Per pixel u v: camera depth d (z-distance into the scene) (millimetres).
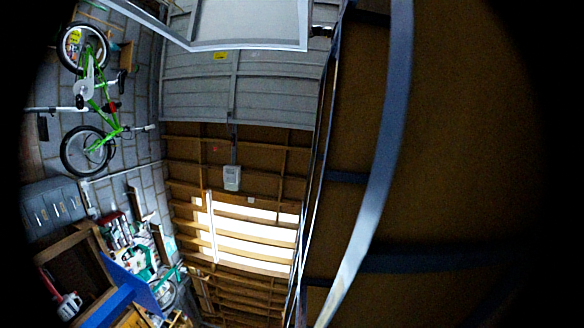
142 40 1412
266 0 416
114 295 692
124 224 1583
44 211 559
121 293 731
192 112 1792
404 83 108
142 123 1790
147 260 1104
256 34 457
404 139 145
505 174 132
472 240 164
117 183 1522
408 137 144
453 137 136
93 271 1086
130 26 1180
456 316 218
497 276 177
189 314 3024
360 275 199
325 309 220
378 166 150
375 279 199
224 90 1674
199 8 434
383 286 202
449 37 107
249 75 1602
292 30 442
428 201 159
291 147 1988
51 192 619
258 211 2609
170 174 2497
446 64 116
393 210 167
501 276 176
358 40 419
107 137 867
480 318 186
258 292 2969
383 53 419
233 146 1978
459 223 160
